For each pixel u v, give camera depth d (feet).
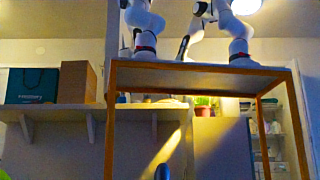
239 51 6.093
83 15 12.682
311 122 13.048
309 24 13.442
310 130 11.900
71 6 12.128
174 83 6.080
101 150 7.491
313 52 14.175
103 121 7.737
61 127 7.678
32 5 12.048
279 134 15.396
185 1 11.909
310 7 12.330
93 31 13.795
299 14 12.758
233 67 5.439
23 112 7.025
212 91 6.496
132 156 7.447
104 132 7.642
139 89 6.243
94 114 7.215
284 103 15.535
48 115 7.253
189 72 5.614
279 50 14.198
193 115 16.695
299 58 14.066
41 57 13.999
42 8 12.228
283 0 11.908
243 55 6.012
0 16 12.693
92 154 7.457
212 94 6.465
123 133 7.637
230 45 6.244
